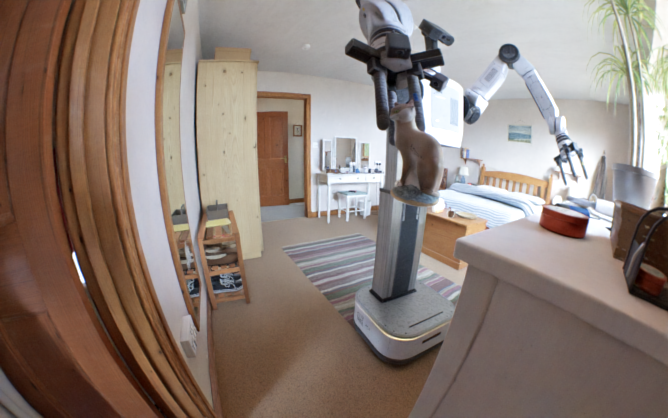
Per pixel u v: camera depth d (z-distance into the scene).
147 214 0.538
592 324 0.102
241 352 1.151
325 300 1.684
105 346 0.333
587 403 0.093
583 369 0.110
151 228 0.563
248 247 2.306
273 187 4.675
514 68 0.664
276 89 3.056
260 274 2.041
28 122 0.156
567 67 1.279
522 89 2.391
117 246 0.347
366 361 1.120
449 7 1.155
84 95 0.234
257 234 2.312
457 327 0.268
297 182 5.016
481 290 0.234
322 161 3.736
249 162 2.072
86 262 0.316
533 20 0.895
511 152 3.231
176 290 0.736
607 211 0.394
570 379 0.120
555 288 0.139
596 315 0.099
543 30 0.947
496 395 0.203
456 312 0.270
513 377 0.186
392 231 1.111
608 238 0.226
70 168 0.260
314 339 1.291
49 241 0.236
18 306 0.184
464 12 1.162
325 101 3.441
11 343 0.160
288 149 4.710
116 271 0.355
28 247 0.203
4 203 0.155
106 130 0.285
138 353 0.401
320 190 3.873
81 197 0.280
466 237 0.246
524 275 0.169
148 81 0.488
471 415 0.235
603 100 1.446
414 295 1.279
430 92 0.755
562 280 0.136
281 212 4.264
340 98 3.532
